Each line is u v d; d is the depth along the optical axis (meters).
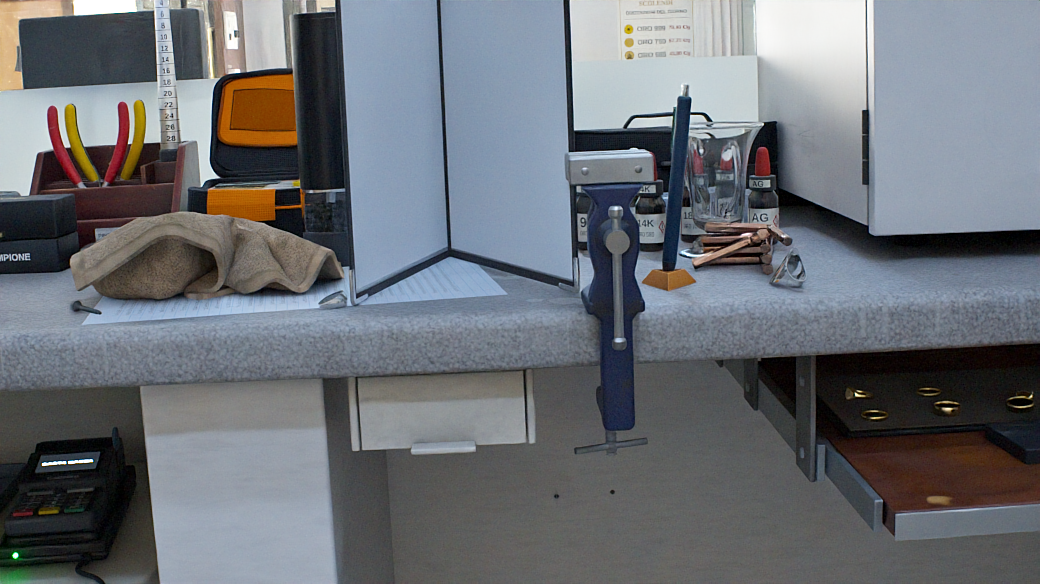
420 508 1.456
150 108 1.380
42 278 1.109
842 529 1.472
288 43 5.753
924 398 1.040
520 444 1.446
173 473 0.926
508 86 0.992
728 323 0.876
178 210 1.238
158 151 1.345
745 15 5.757
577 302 0.898
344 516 1.011
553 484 1.455
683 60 1.385
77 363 0.871
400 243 1.008
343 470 1.020
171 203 1.267
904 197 0.991
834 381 1.107
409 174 1.027
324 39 1.060
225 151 1.340
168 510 0.930
